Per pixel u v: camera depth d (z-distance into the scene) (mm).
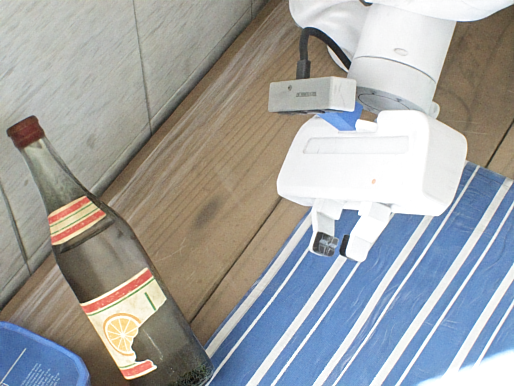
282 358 945
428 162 806
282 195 959
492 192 1055
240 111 1120
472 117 1116
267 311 973
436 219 1036
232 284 992
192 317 974
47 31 861
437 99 1131
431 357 946
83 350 951
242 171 1072
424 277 996
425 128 812
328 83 824
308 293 985
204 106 1125
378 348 939
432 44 885
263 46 1178
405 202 812
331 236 900
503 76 1151
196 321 969
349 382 916
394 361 940
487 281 994
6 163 891
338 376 921
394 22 883
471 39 1184
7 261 962
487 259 1008
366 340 943
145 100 1069
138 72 1030
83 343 955
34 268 1014
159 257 1010
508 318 970
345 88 828
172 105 1131
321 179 909
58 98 920
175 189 1059
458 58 1167
